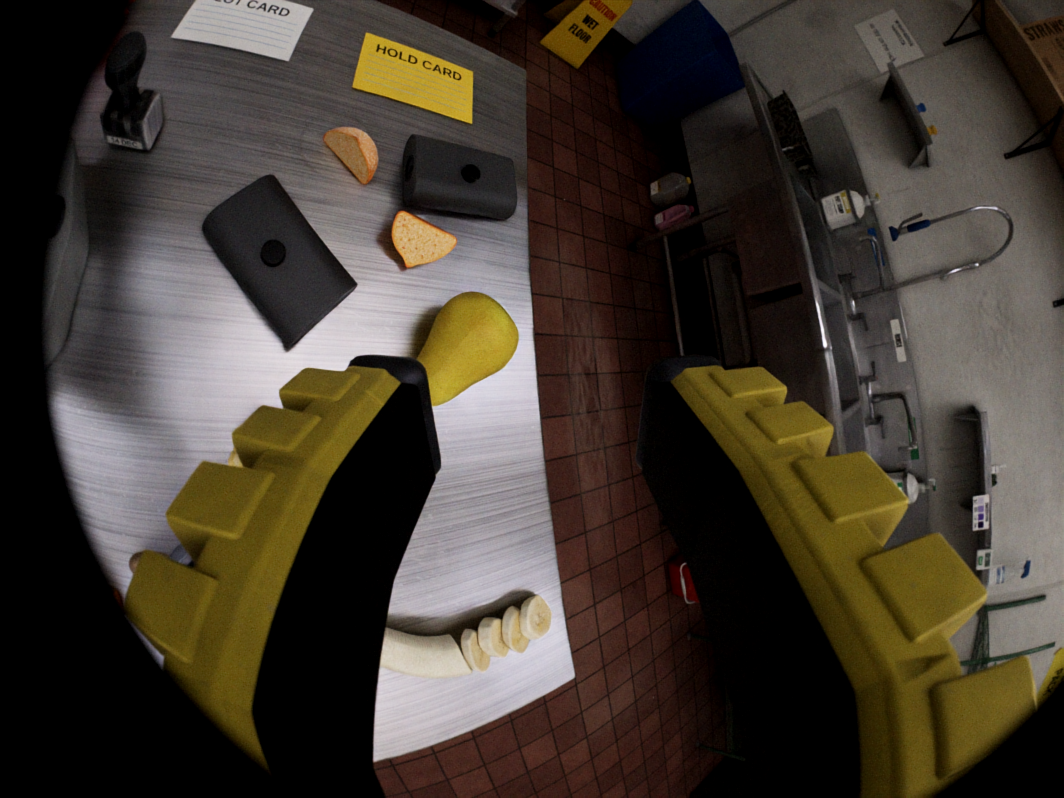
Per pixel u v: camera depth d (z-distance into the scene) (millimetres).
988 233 1335
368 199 278
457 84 364
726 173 2341
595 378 1663
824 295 1507
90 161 92
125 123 104
